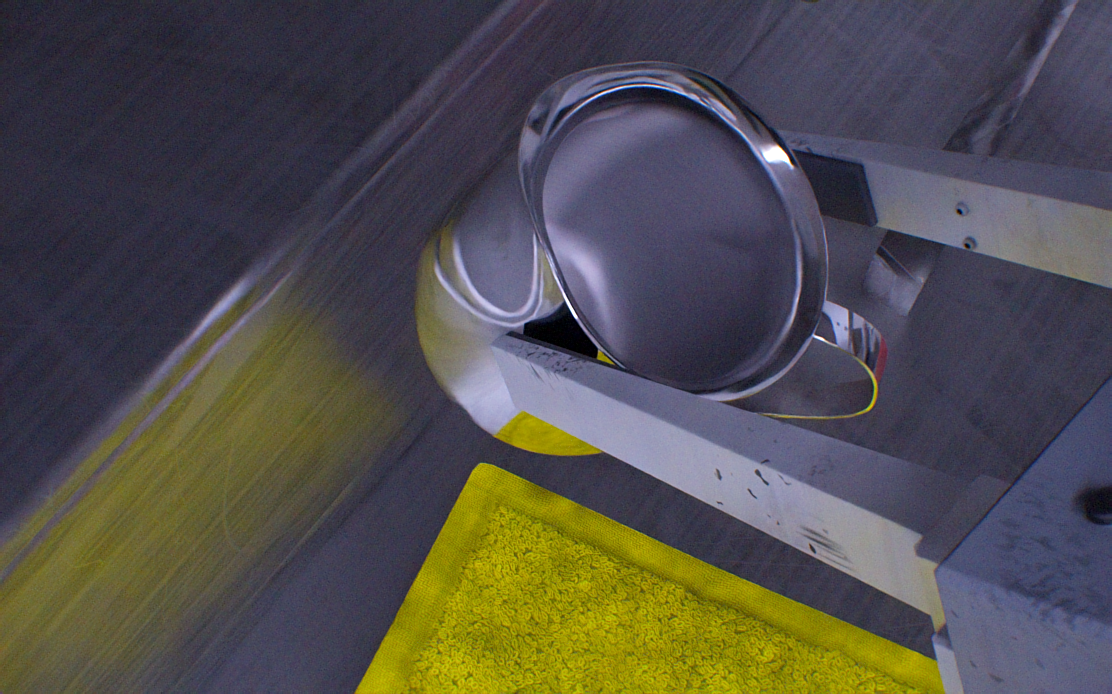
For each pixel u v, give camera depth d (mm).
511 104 491
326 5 451
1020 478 286
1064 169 374
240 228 418
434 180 474
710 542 592
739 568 589
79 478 391
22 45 436
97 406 393
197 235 416
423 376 568
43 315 402
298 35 446
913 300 622
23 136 423
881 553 321
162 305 406
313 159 429
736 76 683
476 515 584
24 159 420
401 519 585
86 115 428
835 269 647
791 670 570
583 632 569
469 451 598
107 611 454
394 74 443
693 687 564
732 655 570
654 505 596
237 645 554
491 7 456
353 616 567
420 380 567
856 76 690
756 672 568
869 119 681
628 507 595
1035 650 271
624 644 568
